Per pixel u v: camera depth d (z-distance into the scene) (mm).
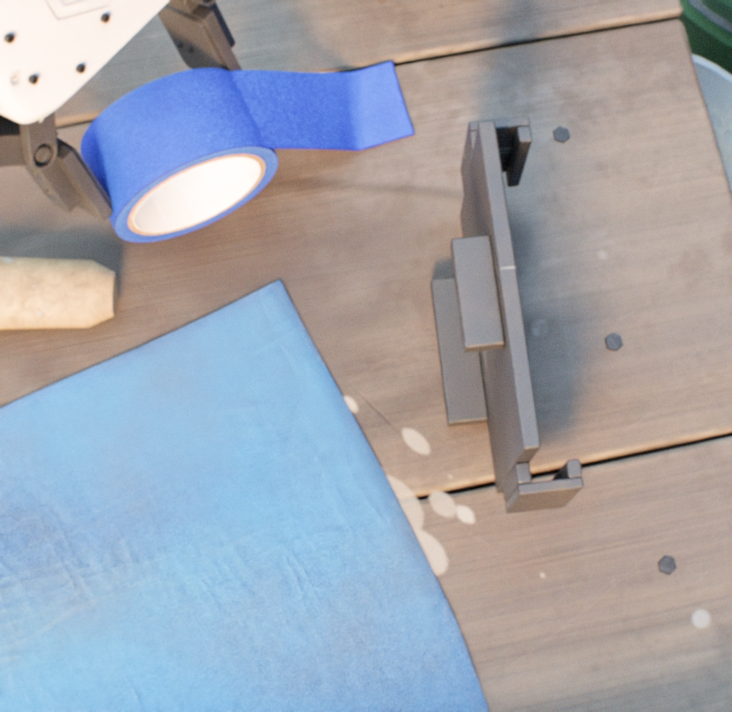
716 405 587
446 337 585
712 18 1361
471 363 582
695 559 572
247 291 597
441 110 618
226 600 564
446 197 609
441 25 628
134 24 501
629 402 588
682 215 608
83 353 591
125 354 589
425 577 568
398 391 588
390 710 555
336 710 555
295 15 628
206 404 584
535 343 593
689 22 1417
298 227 605
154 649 559
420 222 606
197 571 563
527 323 595
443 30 627
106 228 604
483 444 583
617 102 620
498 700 558
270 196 608
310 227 605
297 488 575
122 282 598
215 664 559
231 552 566
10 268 580
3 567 554
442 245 603
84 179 534
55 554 559
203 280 599
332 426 583
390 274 600
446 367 581
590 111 619
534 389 589
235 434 581
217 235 604
